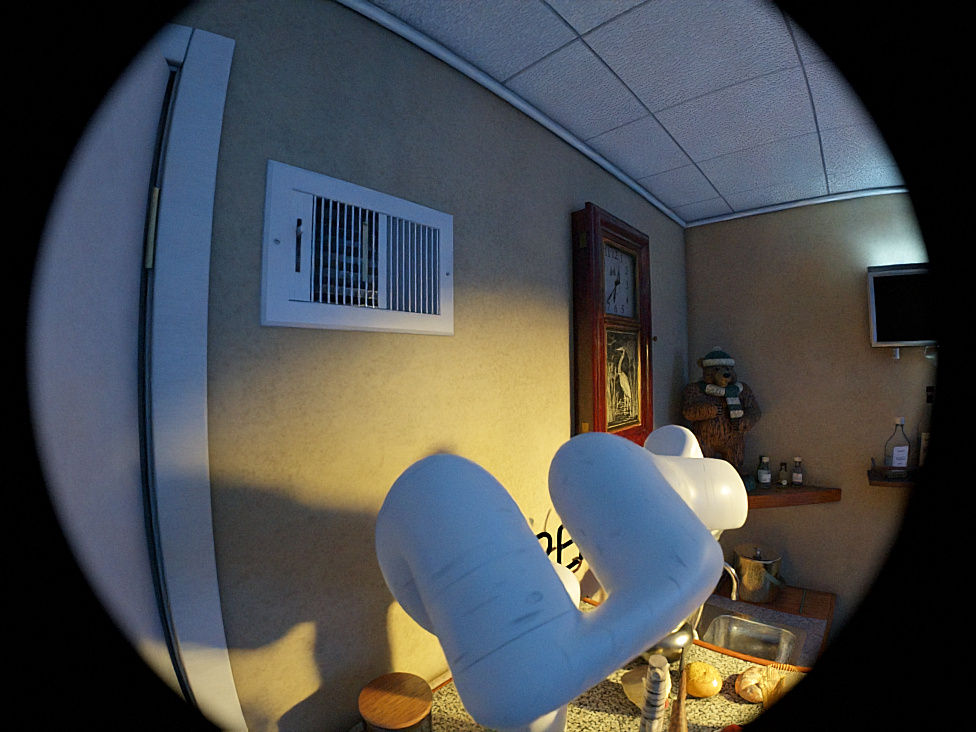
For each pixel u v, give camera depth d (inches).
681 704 15.79
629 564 9.37
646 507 9.87
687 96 31.35
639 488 10.24
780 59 25.07
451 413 27.20
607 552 9.86
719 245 59.62
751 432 56.12
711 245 60.49
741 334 57.42
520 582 8.34
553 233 36.43
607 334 39.33
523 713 6.88
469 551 8.78
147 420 15.22
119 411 13.43
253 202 18.46
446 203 27.29
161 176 15.55
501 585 8.25
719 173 45.18
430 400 25.94
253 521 18.12
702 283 61.56
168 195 15.38
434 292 26.33
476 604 8.07
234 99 17.60
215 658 15.76
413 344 25.08
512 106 32.73
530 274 33.83
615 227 39.91
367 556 22.39
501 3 22.72
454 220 27.79
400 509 10.24
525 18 23.96
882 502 43.08
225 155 17.46
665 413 55.28
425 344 25.75
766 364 54.89
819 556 48.38
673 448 20.45
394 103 24.32
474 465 10.87
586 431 37.02
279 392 19.29
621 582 9.36
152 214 15.11
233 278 17.84
